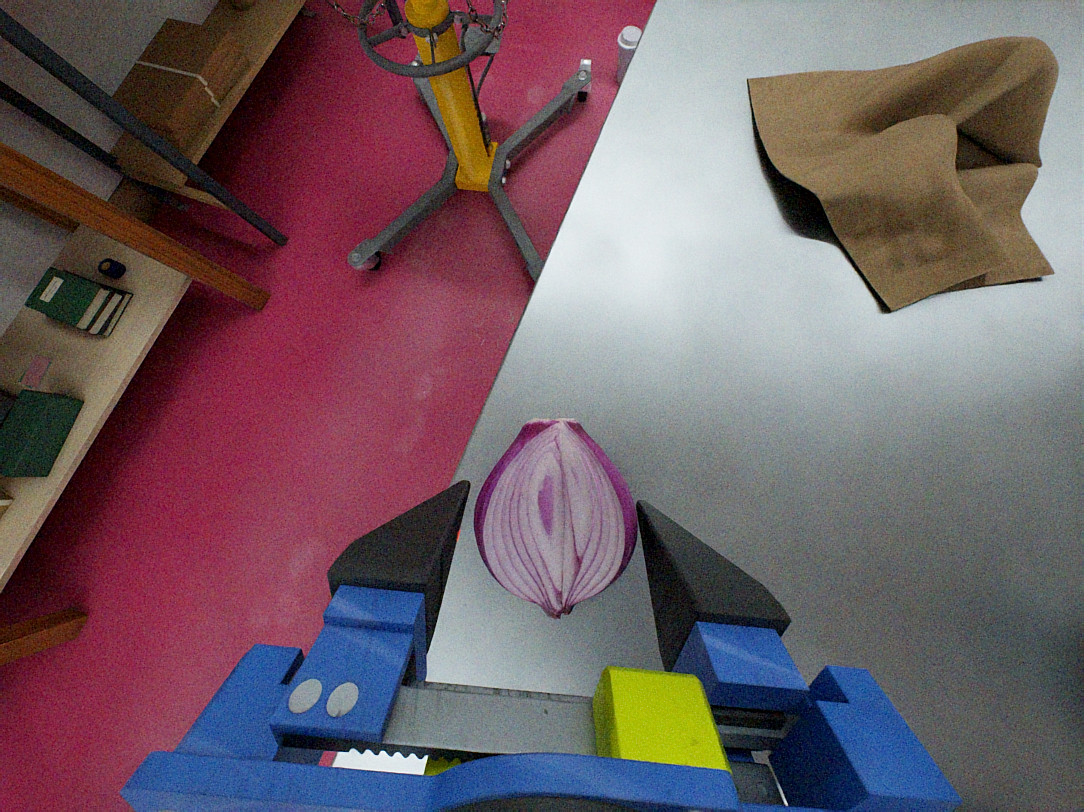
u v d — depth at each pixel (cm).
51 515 112.2
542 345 20.6
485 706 7.8
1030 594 16.4
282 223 129.9
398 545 10.2
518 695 8.9
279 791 6.3
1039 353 18.6
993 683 15.8
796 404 18.9
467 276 120.2
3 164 65.0
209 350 120.9
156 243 89.7
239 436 113.6
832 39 23.8
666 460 18.8
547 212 123.3
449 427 109.5
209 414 115.9
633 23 138.8
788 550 17.5
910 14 23.8
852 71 23.0
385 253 124.3
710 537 17.8
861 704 8.0
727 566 11.2
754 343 19.8
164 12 119.8
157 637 102.2
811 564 17.3
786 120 22.5
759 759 15.8
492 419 19.9
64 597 106.5
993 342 18.9
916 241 19.3
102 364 99.8
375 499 106.4
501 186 115.3
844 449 18.3
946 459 17.9
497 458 19.4
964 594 16.6
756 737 8.8
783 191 21.6
